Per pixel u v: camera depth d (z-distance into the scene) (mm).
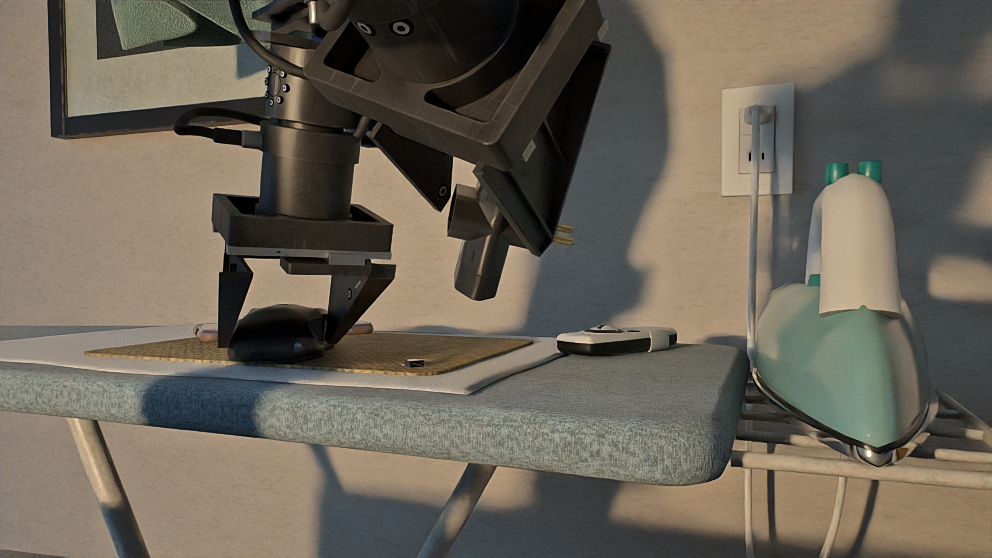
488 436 334
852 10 690
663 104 759
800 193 709
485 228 331
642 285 771
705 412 329
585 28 251
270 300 968
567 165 309
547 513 818
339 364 461
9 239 1169
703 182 745
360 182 909
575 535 806
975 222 654
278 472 967
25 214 1153
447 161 349
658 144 762
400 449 355
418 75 250
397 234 889
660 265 763
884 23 680
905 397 330
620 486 785
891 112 678
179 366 469
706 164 743
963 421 414
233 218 393
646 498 774
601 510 794
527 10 266
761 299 725
